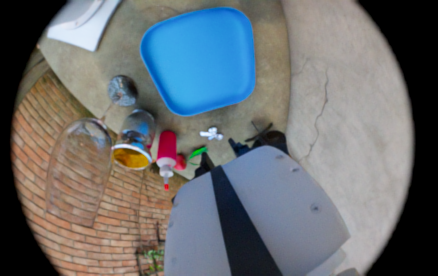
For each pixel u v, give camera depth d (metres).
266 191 0.051
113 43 0.104
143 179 1.346
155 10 0.088
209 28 0.131
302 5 0.059
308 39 0.106
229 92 0.234
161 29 0.116
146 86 0.187
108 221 0.649
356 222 0.077
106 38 0.091
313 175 0.273
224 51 0.166
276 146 0.111
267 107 0.286
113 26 0.081
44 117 0.260
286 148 0.099
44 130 0.266
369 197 0.059
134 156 0.210
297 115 0.275
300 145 0.316
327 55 0.091
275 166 0.065
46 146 0.281
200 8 0.102
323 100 0.153
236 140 0.372
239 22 0.124
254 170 0.072
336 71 0.092
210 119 0.285
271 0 0.085
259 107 0.282
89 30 0.056
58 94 0.400
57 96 0.393
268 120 0.326
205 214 0.056
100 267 0.269
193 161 0.421
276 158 0.075
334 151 0.162
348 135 0.113
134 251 0.687
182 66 0.175
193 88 0.213
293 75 0.211
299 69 0.179
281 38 0.147
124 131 0.172
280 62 0.190
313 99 0.182
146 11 0.085
